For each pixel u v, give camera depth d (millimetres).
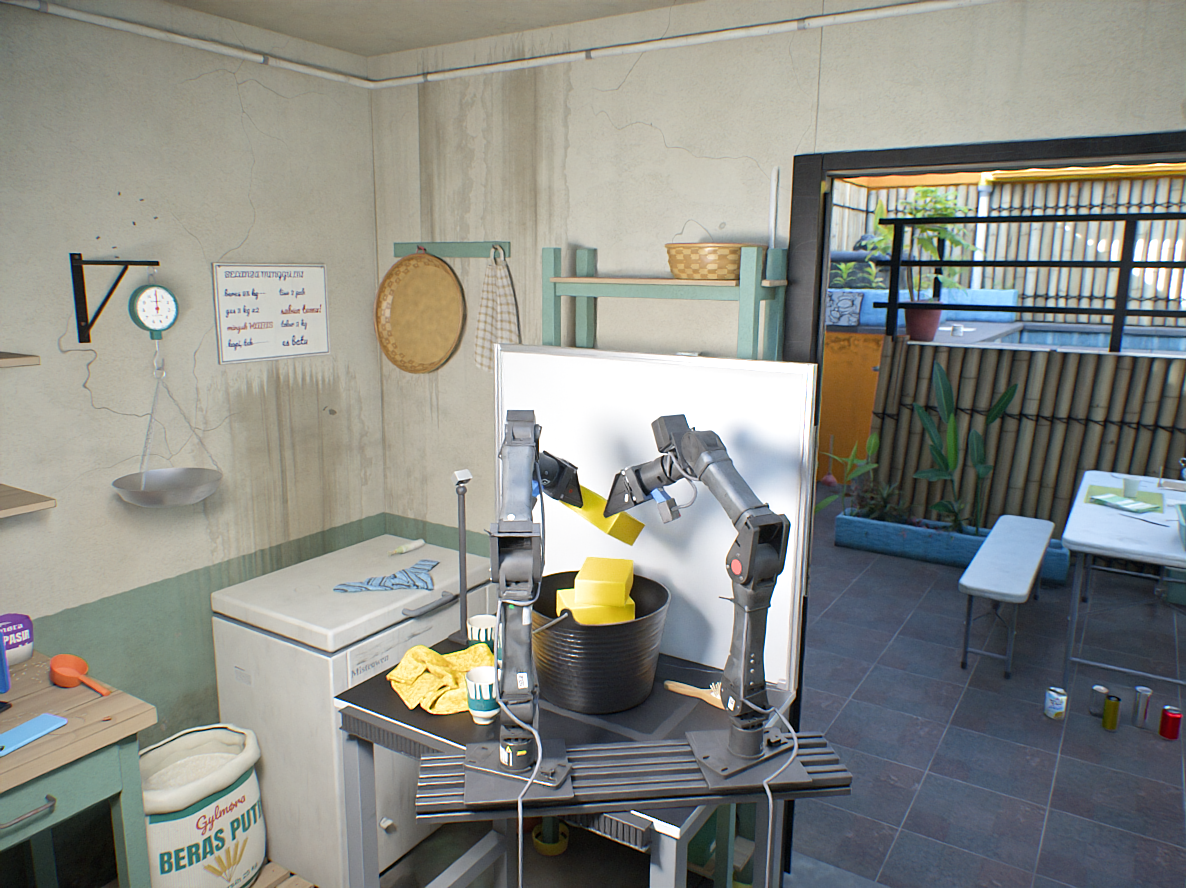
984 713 3638
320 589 2620
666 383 2037
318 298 2891
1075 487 5386
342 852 2453
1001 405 5357
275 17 2495
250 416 2735
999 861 2725
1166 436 5078
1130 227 5009
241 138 2599
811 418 1858
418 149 2906
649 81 2422
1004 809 2989
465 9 2398
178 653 2617
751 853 2502
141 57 2323
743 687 1561
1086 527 3730
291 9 2415
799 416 1879
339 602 2520
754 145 2291
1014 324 7865
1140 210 7591
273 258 2741
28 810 1735
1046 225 7974
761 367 1886
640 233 2512
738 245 2108
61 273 2215
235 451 2704
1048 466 5433
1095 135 1885
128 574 2456
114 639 2443
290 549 2926
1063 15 1881
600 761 1613
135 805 1950
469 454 3000
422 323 2975
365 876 1994
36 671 2075
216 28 2493
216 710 2753
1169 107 1808
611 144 2517
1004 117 1972
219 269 2574
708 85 2333
